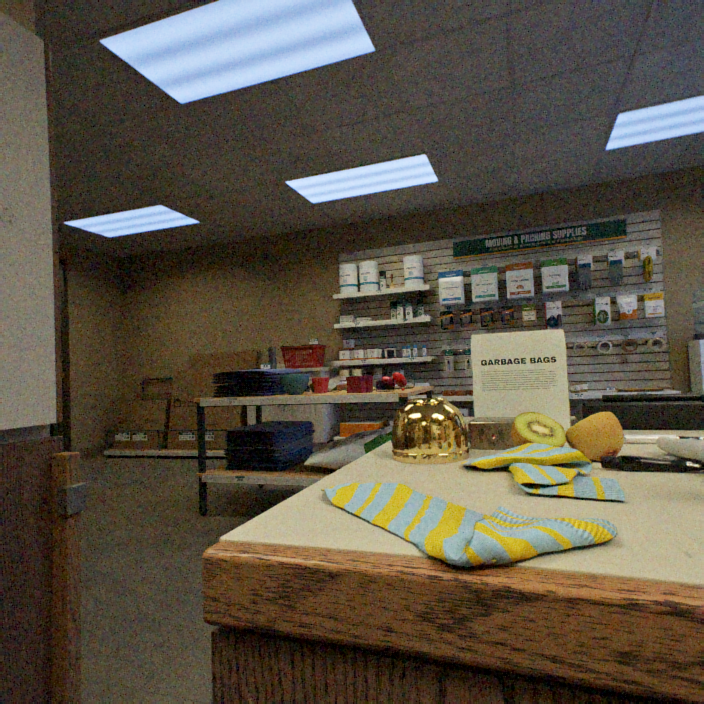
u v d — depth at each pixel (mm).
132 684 1398
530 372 547
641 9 2302
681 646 180
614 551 226
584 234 4444
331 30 2305
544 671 195
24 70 1129
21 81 1120
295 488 3596
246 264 5672
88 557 2413
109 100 2809
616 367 4346
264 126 3149
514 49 2517
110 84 2662
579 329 4451
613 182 4405
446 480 376
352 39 2372
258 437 2995
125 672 1456
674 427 587
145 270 6164
